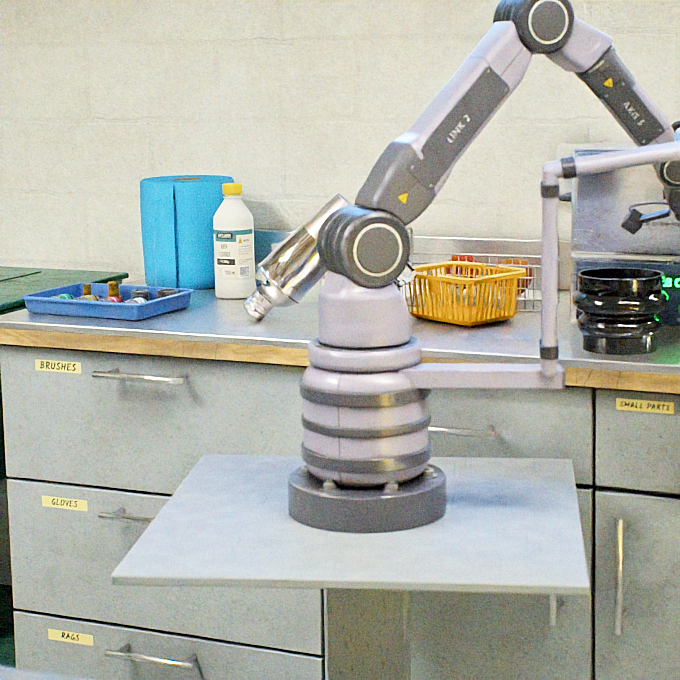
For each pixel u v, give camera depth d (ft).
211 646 8.466
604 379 7.231
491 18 9.269
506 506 6.656
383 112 9.651
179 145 10.288
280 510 6.654
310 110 9.854
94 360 8.473
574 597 7.545
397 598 6.523
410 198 6.360
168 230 9.493
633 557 7.388
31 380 8.669
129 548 8.583
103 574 8.685
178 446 8.341
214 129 10.160
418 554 6.046
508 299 8.569
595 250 7.788
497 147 9.385
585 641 7.560
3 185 10.923
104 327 8.334
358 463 6.324
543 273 6.193
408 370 6.348
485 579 5.753
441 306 8.171
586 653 7.568
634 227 7.153
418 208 6.380
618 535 7.248
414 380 6.352
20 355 8.671
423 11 9.436
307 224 8.326
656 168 6.857
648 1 8.878
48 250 10.859
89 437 8.571
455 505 6.681
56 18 10.515
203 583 5.841
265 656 8.333
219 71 10.075
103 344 8.352
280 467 7.338
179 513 6.640
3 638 10.211
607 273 7.612
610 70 6.637
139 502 8.505
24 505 8.833
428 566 5.906
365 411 6.297
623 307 7.227
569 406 7.392
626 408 7.277
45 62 10.610
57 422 8.643
